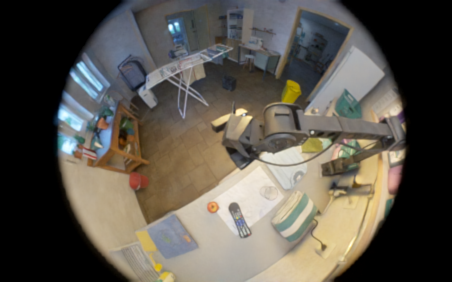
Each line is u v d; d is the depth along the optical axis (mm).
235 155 271
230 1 1282
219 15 1950
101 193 437
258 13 1254
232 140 170
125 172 1001
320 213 357
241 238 335
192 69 1146
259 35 1809
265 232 345
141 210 916
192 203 416
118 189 740
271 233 339
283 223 293
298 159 497
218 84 2221
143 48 1355
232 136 173
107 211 388
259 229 355
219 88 2142
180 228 325
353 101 686
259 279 171
